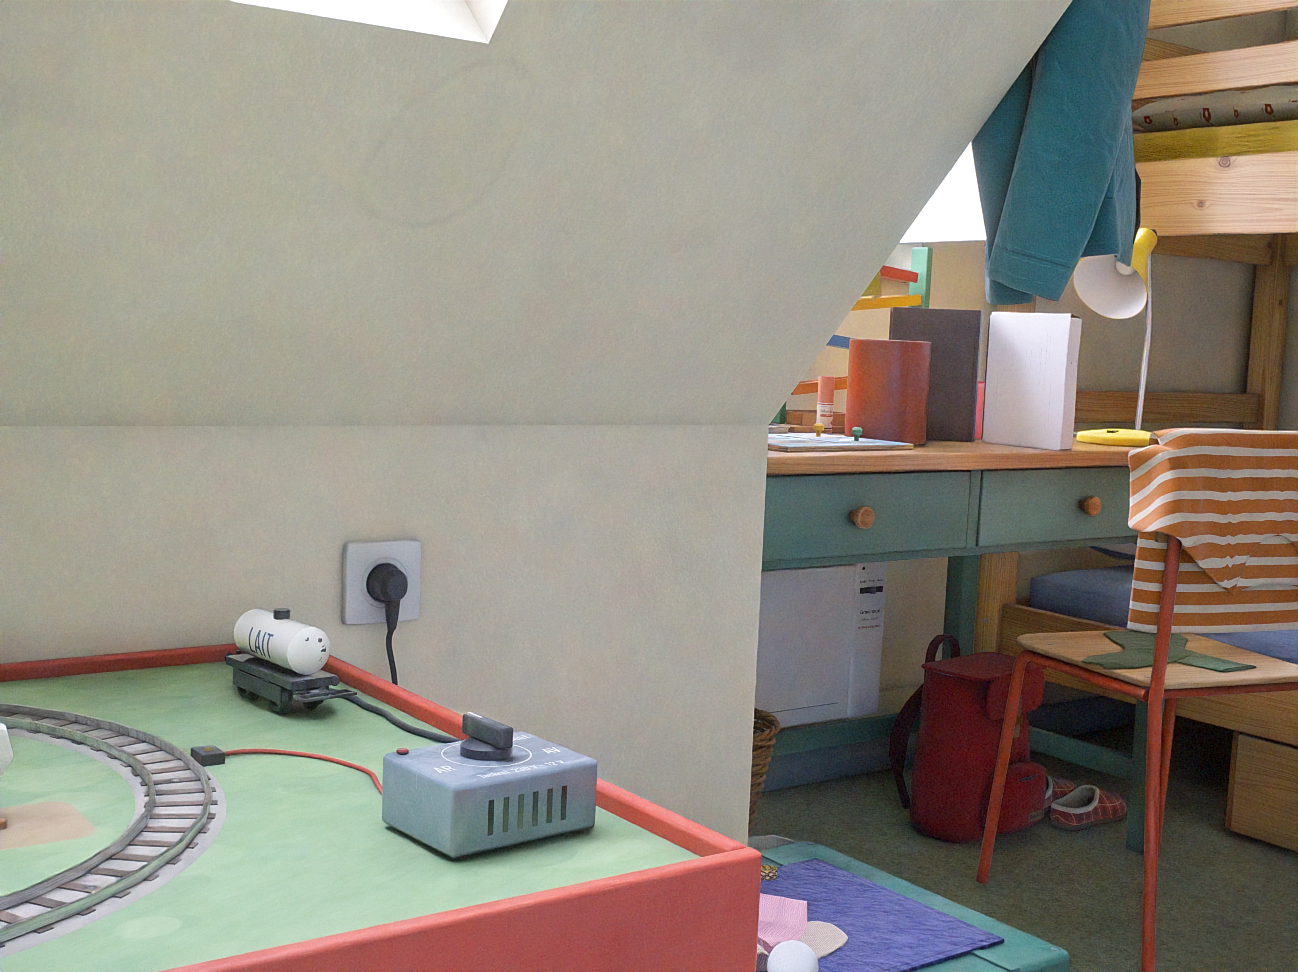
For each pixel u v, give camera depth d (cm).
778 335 169.6
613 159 137.7
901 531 228.1
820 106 143.4
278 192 125.0
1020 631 323.0
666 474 175.2
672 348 163.5
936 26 141.3
